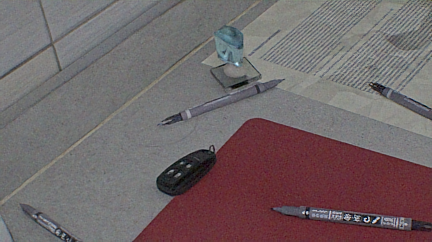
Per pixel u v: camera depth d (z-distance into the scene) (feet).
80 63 2.546
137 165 2.477
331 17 3.021
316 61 2.801
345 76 2.707
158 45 2.784
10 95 2.408
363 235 2.111
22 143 2.416
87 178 2.458
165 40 2.806
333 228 2.145
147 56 2.755
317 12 3.064
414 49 2.782
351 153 2.376
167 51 2.833
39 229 2.304
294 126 2.530
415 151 2.363
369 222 2.114
